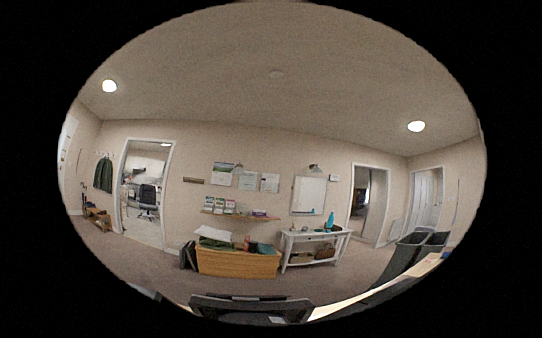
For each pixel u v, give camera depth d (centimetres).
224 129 206.1
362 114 147.5
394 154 263.4
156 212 347.4
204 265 114.3
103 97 86.4
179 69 86.1
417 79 57.9
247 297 6.6
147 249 123.7
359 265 140.1
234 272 118.1
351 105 134.5
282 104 153.1
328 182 215.5
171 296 36.3
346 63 74.3
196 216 170.5
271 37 56.5
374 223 265.5
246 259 126.8
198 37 48.6
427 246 43.5
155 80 94.2
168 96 130.4
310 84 112.1
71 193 68.5
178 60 72.7
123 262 55.2
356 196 357.4
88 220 87.4
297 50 69.6
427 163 207.4
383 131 177.4
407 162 269.2
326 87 112.7
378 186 294.5
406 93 84.6
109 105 113.8
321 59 76.2
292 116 178.9
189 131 195.7
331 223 168.6
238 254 126.1
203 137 197.7
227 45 64.1
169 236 152.5
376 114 139.7
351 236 314.1
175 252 144.3
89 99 69.2
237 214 171.8
